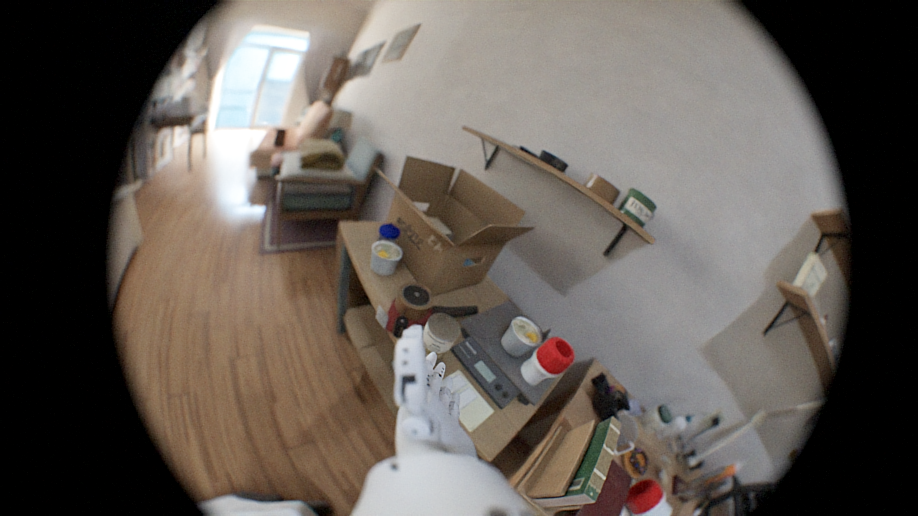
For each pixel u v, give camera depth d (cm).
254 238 111.5
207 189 100.8
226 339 57.7
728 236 35.4
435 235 60.3
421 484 5.9
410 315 54.3
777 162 17.1
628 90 46.6
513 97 74.9
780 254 21.7
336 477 47.5
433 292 65.8
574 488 18.4
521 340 52.0
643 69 40.2
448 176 85.7
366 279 59.0
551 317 77.7
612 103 51.6
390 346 94.3
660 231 50.5
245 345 64.2
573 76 57.2
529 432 88.4
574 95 59.3
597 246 64.5
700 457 30.4
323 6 148.5
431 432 10.9
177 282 45.9
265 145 155.4
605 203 48.5
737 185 30.6
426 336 44.3
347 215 150.2
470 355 52.2
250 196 136.4
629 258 58.0
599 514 17.4
